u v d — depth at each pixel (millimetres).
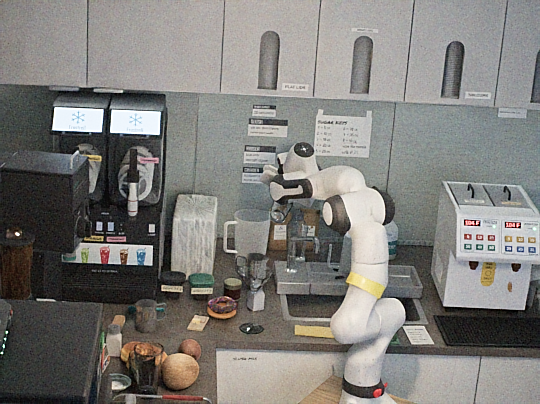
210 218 4112
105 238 4024
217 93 4380
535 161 4546
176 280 3992
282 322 3913
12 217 3574
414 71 3956
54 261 3725
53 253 3598
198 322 3825
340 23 3883
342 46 3912
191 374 3405
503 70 3971
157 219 4008
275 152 4476
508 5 3889
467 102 4006
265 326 3876
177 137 4435
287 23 3874
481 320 4013
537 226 3885
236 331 3828
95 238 4021
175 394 3412
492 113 4465
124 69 3902
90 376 2231
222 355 3802
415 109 4443
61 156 3657
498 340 3872
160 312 3925
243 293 4113
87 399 2163
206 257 4151
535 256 3862
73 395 2125
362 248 3280
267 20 3867
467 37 3922
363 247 3278
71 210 3540
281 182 3644
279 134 4450
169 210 4541
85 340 2332
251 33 3880
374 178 4537
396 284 4253
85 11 3823
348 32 3896
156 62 3899
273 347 3779
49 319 2410
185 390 3438
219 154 4468
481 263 3989
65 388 2145
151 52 3885
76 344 2313
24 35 3841
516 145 4517
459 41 4128
